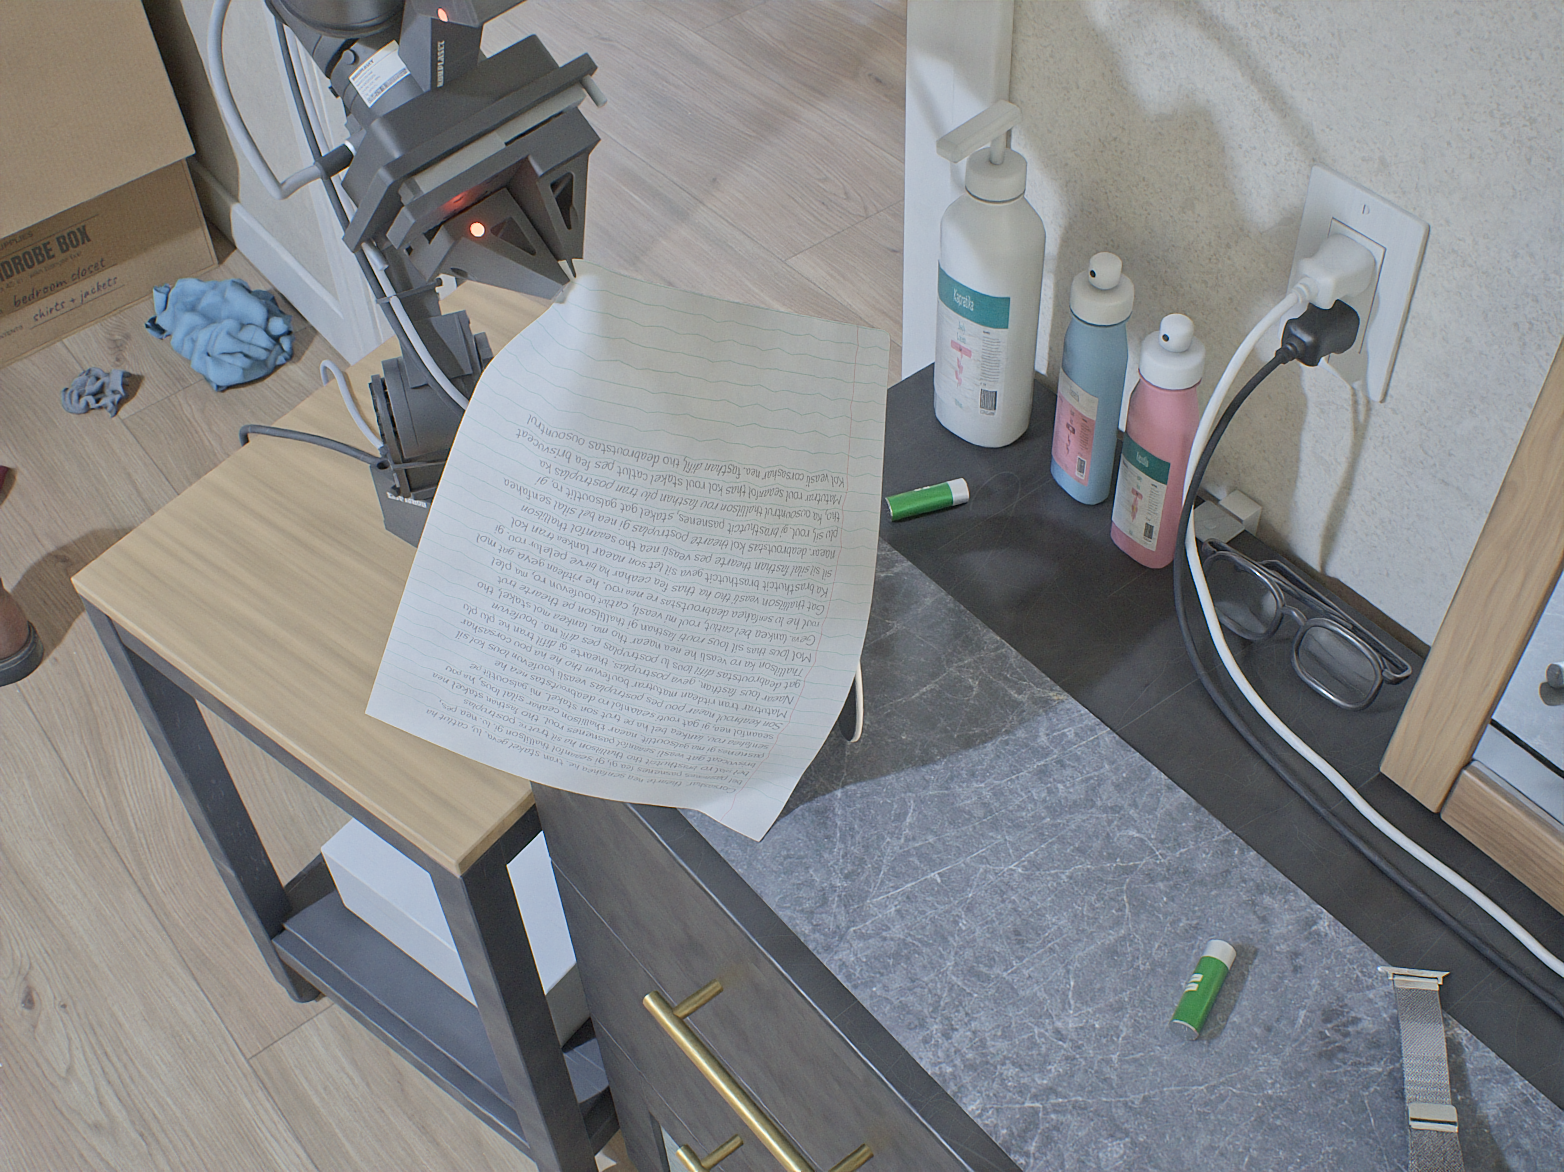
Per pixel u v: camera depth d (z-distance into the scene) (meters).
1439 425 0.858
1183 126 0.900
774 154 2.712
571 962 1.455
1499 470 0.839
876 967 0.803
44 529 2.194
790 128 2.762
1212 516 0.996
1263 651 0.928
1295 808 0.857
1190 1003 0.767
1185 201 0.928
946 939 0.811
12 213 2.197
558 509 0.727
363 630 1.213
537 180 0.652
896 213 2.591
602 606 0.761
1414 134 0.779
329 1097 1.640
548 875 1.515
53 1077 1.656
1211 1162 0.729
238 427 2.315
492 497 0.730
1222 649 0.910
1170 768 0.877
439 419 1.124
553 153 0.650
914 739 0.893
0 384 2.403
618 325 0.682
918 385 1.085
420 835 1.092
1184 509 0.886
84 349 2.448
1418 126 0.775
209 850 1.524
